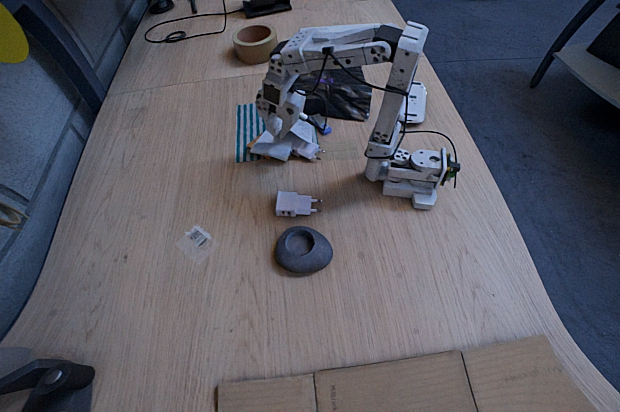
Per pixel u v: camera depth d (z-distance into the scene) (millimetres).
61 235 513
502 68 2123
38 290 459
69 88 688
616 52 1632
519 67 2127
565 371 350
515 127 1801
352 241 477
